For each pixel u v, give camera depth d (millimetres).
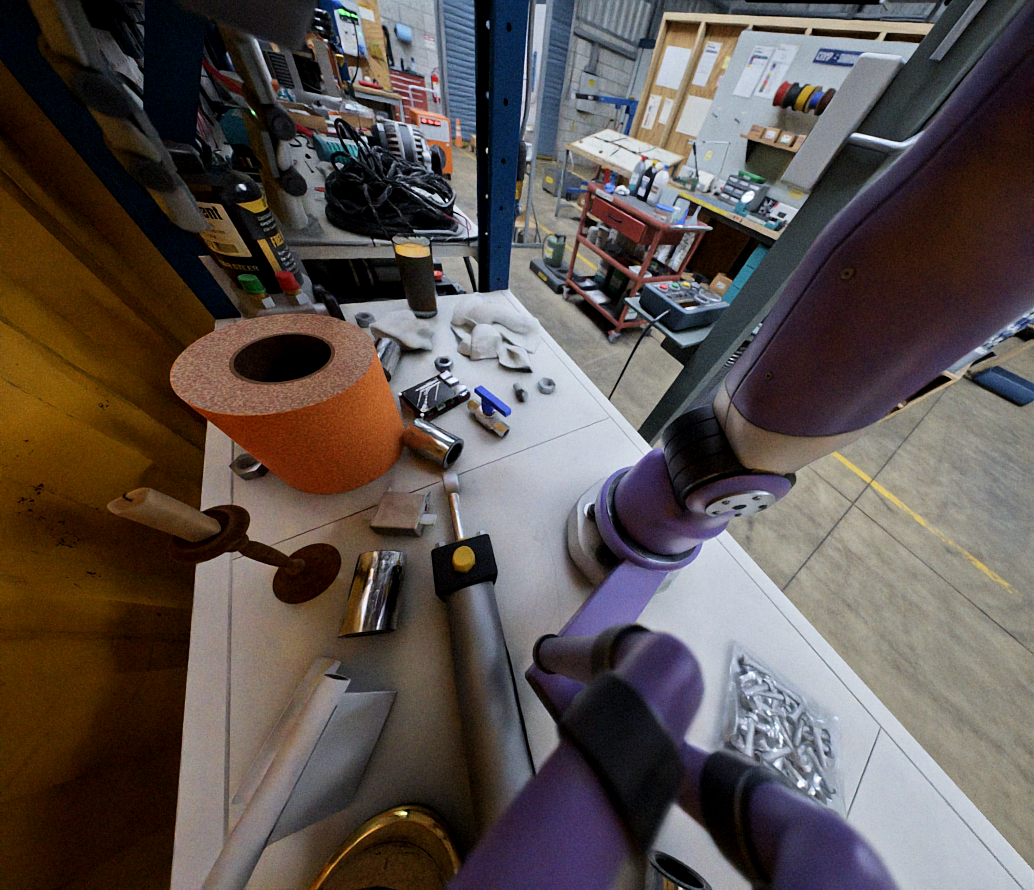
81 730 249
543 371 571
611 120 5758
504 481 400
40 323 350
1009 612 1516
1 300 320
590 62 6978
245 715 226
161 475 399
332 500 340
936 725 1120
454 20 5511
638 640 76
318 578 282
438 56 5768
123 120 107
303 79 1384
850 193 473
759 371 140
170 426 489
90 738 255
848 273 97
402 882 146
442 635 280
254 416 227
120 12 417
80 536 312
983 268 79
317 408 247
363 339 306
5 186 331
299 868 190
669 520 229
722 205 2762
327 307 392
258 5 60
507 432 443
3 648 211
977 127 74
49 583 254
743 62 2668
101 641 267
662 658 67
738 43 2657
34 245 353
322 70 1360
